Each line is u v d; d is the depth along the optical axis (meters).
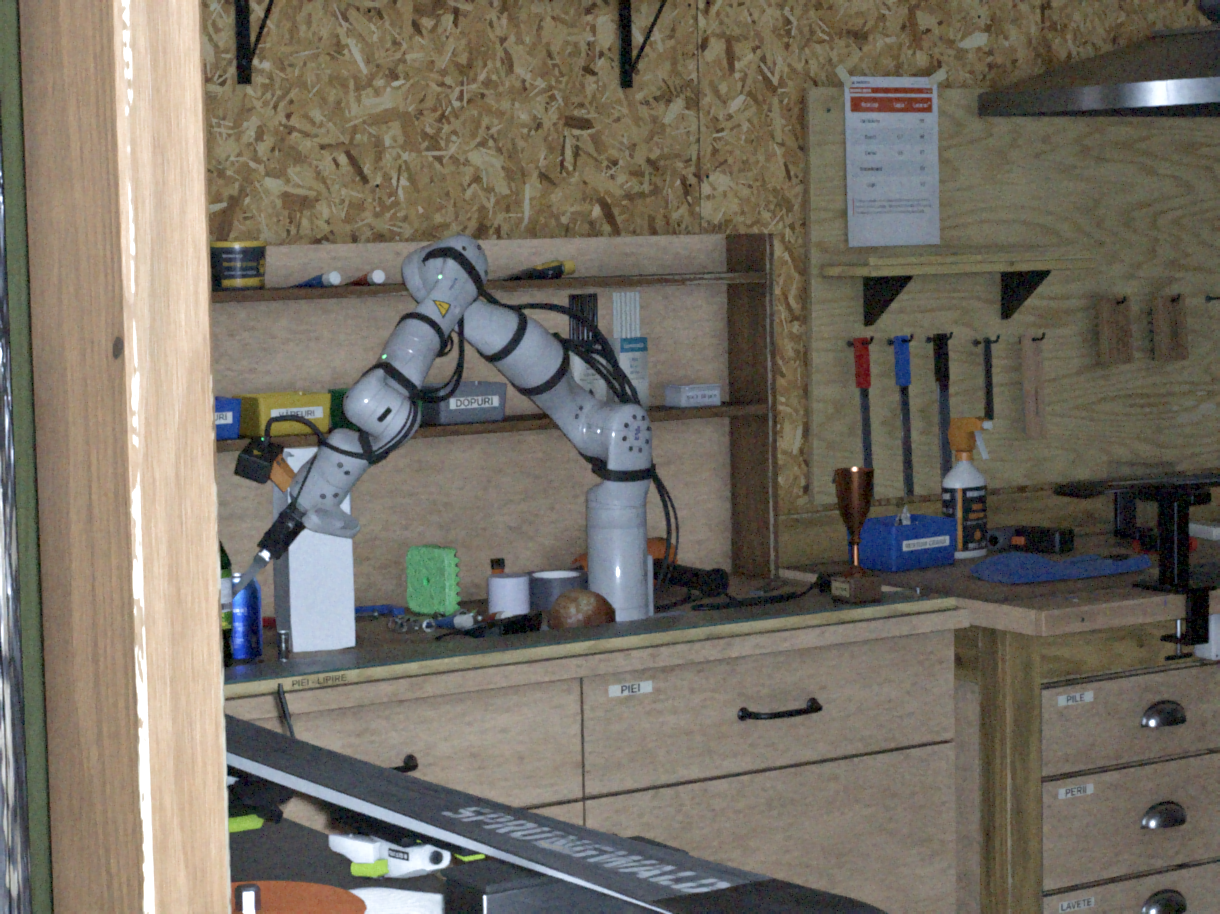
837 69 4.771
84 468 1.184
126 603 1.155
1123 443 5.202
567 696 3.860
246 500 4.188
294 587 3.920
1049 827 4.351
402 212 4.346
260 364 4.186
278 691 2.573
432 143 4.368
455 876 2.018
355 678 3.659
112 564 1.165
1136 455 5.222
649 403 4.583
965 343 4.972
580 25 4.505
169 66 1.138
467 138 4.402
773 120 4.730
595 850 2.031
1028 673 4.303
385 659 3.719
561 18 4.484
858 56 4.822
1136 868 4.461
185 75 1.143
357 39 4.283
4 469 1.236
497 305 4.024
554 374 4.034
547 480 4.483
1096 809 4.404
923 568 4.700
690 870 1.957
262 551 3.763
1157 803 4.475
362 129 4.298
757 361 4.592
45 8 1.187
